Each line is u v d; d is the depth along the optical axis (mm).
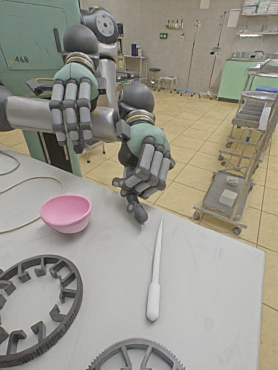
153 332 194
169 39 5410
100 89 376
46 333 192
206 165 2314
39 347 173
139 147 309
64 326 185
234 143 2871
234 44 4785
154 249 273
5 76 614
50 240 279
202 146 2747
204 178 2087
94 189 378
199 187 1952
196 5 4788
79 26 398
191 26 5029
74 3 609
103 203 346
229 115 4035
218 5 4597
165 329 197
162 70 5900
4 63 594
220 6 4588
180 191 1889
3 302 209
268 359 901
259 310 215
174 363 166
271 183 2052
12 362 167
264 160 2468
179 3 4930
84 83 336
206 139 2958
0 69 598
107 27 694
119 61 5260
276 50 4485
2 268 243
